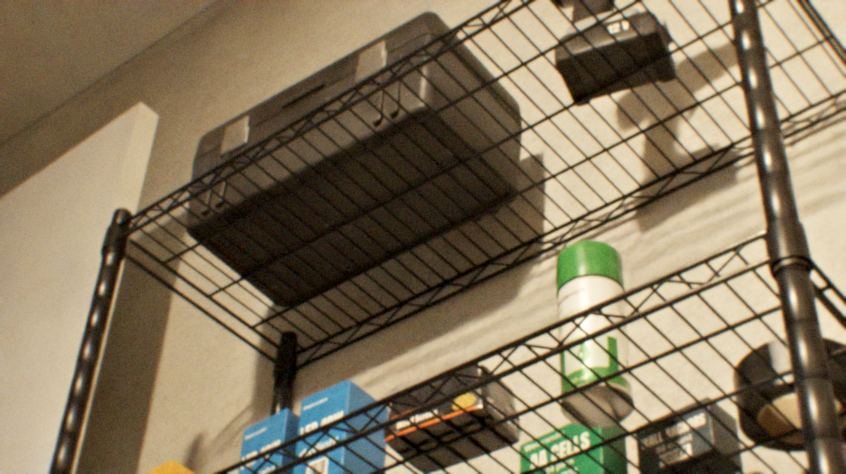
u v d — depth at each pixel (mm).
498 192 1733
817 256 1494
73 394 1618
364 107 1700
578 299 1307
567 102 1929
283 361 1956
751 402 1248
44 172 2380
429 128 1656
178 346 2221
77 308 2006
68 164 2328
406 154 1689
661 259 1641
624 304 1322
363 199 1749
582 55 1566
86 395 1624
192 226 1797
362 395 1444
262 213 1774
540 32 2067
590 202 1780
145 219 2541
